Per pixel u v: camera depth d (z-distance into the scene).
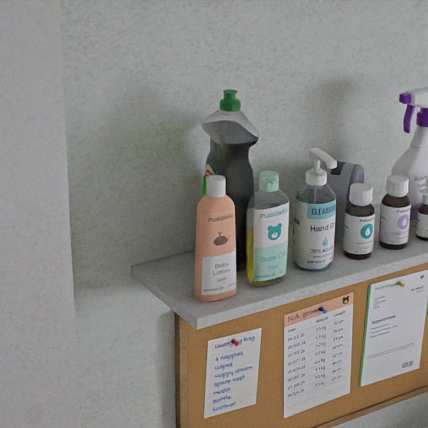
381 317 1.999
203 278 1.557
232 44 1.644
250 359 1.863
